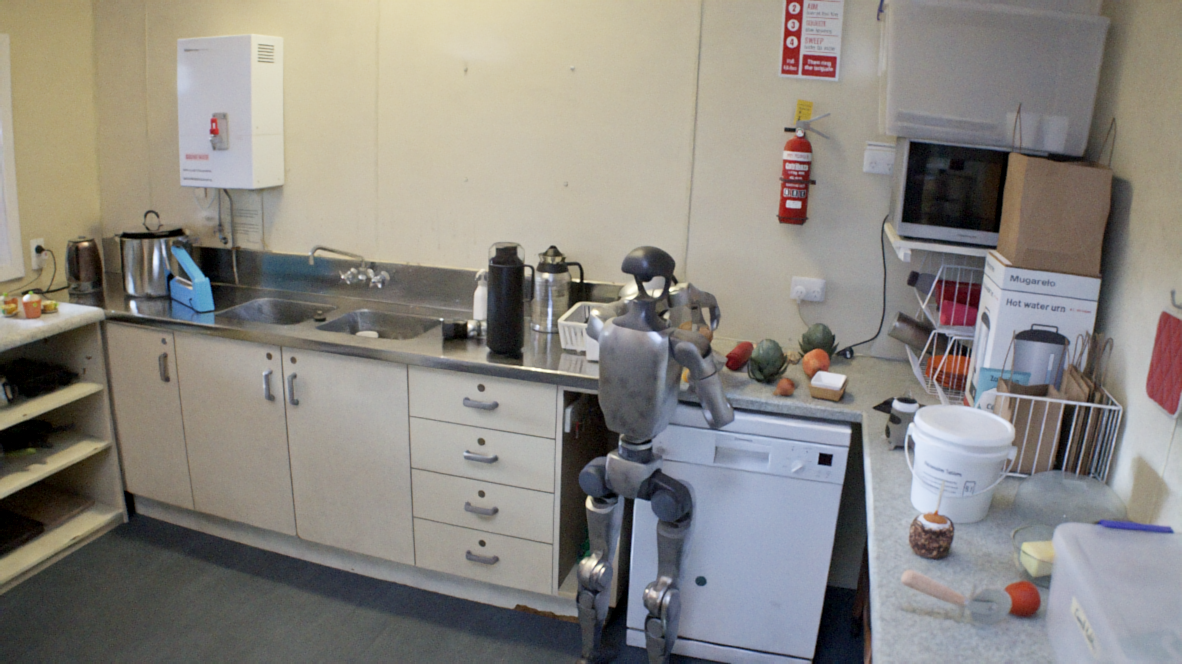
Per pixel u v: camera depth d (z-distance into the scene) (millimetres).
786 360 2399
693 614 2470
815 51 2531
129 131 3312
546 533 2571
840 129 2578
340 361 2612
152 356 2840
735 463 2312
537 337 2771
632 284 2741
